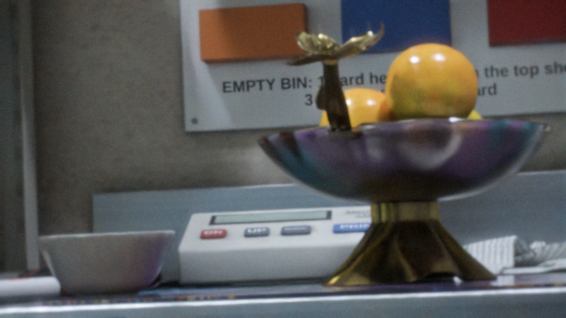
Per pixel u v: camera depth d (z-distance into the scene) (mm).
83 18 1559
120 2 1554
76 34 1559
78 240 942
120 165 1544
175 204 1508
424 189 1023
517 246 1359
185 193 1507
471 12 1490
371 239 1061
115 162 1545
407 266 1026
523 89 1478
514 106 1478
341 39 1508
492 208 1461
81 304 929
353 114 1012
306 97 1510
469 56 1488
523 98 1477
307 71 1511
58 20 1562
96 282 953
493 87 1482
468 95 985
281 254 1221
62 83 1558
